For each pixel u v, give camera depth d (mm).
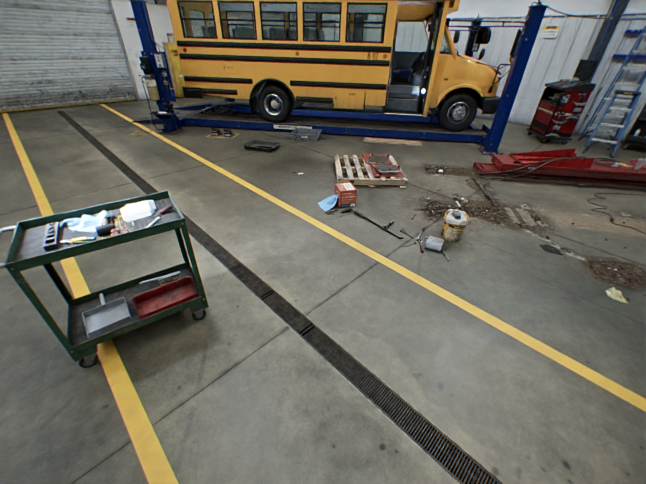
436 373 1930
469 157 5645
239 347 2060
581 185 4596
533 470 1500
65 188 4116
